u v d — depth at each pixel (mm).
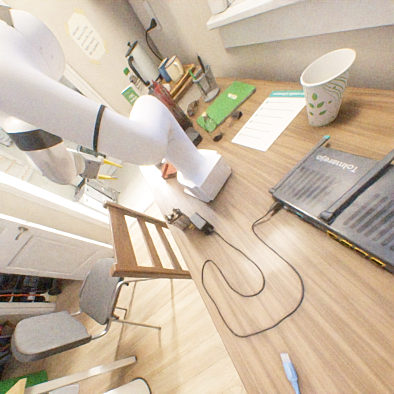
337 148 331
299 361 248
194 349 1067
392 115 296
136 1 869
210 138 600
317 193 291
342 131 337
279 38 415
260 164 427
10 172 1734
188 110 734
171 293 1348
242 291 335
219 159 424
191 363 1045
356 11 279
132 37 1044
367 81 351
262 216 370
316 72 326
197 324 1120
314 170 309
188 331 1139
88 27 947
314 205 287
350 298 242
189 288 1265
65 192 2193
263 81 546
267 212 347
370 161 263
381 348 209
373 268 239
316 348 243
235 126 543
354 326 229
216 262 395
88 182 2272
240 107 566
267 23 411
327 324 245
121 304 1665
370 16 271
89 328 1833
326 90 297
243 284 339
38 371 2138
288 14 362
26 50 206
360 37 310
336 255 269
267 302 302
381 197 239
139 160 289
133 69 963
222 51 637
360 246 235
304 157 340
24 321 981
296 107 425
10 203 1366
